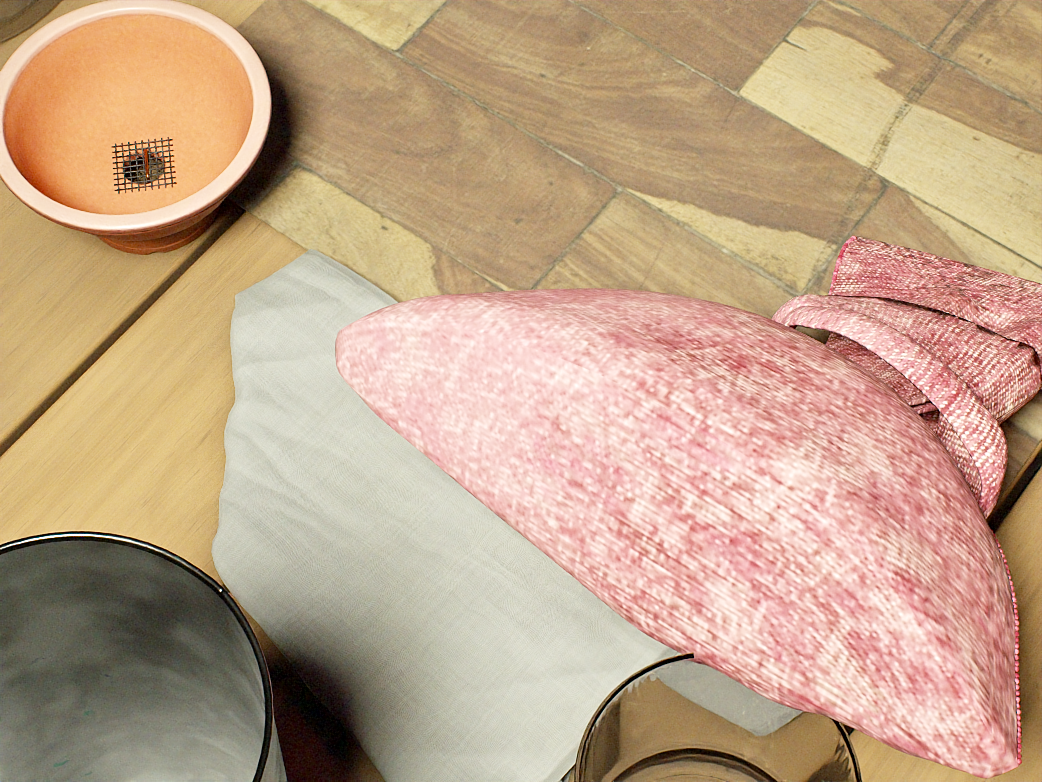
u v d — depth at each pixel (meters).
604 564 0.646
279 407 0.779
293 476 0.768
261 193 0.836
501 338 0.641
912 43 0.879
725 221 0.833
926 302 0.771
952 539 0.618
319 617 0.734
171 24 0.811
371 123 0.854
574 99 0.861
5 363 0.797
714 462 0.609
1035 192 0.842
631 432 0.623
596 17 0.883
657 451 0.620
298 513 0.757
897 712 0.601
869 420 0.633
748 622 0.621
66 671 0.604
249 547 0.744
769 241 0.828
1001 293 0.792
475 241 0.826
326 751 0.722
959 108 0.862
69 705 0.623
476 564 0.744
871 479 0.611
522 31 0.879
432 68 0.868
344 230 0.827
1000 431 0.670
